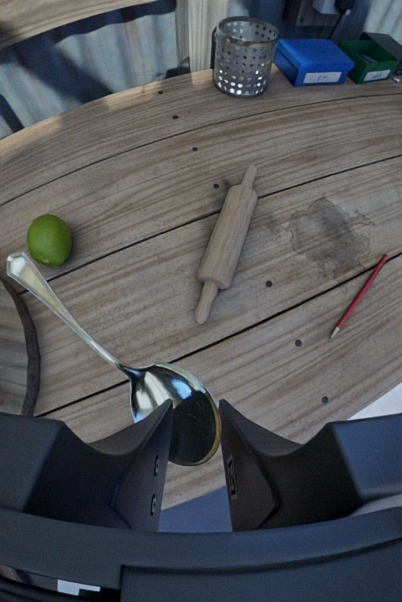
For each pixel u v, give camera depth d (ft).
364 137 1.399
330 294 1.135
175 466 0.941
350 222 1.236
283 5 1.454
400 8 1.560
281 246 1.186
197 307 1.010
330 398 1.024
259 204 1.237
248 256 1.167
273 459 0.165
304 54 1.342
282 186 1.267
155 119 1.361
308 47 1.371
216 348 1.062
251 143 1.332
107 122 1.350
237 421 0.308
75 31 1.184
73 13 0.937
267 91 1.461
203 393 0.434
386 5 1.521
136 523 0.190
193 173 1.267
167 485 0.921
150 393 0.481
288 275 1.152
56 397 0.988
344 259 1.183
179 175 1.261
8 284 1.059
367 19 1.699
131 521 0.176
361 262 1.183
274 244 1.187
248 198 1.088
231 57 1.189
